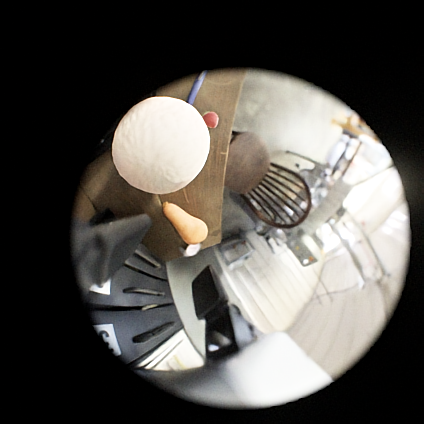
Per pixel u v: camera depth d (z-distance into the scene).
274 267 1.647
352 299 0.370
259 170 0.472
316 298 1.105
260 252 1.796
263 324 0.924
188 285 0.785
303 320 0.852
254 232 2.136
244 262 1.581
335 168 1.066
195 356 0.270
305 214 0.439
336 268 1.279
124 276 0.051
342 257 1.322
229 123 0.059
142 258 0.114
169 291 0.172
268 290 1.326
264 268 1.593
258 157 0.382
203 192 0.152
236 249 1.722
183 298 0.677
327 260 1.961
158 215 0.123
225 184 0.447
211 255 1.094
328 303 0.743
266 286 1.370
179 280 0.785
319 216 0.643
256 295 1.240
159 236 0.158
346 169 0.770
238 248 1.628
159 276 0.159
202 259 1.028
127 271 0.061
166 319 0.093
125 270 0.057
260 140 0.277
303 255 1.092
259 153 0.358
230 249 1.711
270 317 1.010
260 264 1.636
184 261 0.944
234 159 0.342
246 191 0.576
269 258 1.767
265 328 0.876
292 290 1.373
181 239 0.215
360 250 0.756
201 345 0.391
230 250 1.696
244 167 0.413
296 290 1.363
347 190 0.302
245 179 0.493
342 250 1.456
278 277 1.502
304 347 0.349
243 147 0.296
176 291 0.696
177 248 0.231
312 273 1.701
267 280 1.447
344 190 0.327
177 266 0.877
